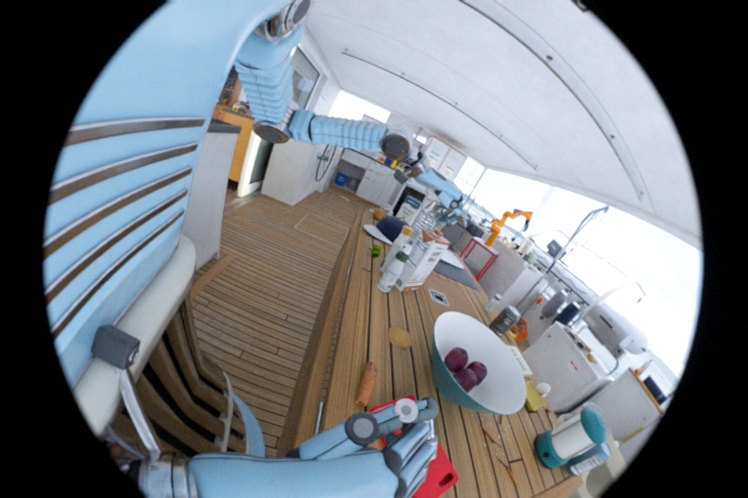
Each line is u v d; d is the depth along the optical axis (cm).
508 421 34.6
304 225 232.9
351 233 89.8
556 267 310.0
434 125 361.6
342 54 197.2
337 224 278.1
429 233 56.7
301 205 277.9
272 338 104.7
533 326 244.2
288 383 88.3
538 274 251.2
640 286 162.8
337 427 11.0
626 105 50.0
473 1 55.9
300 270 165.1
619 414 83.6
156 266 11.3
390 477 8.4
